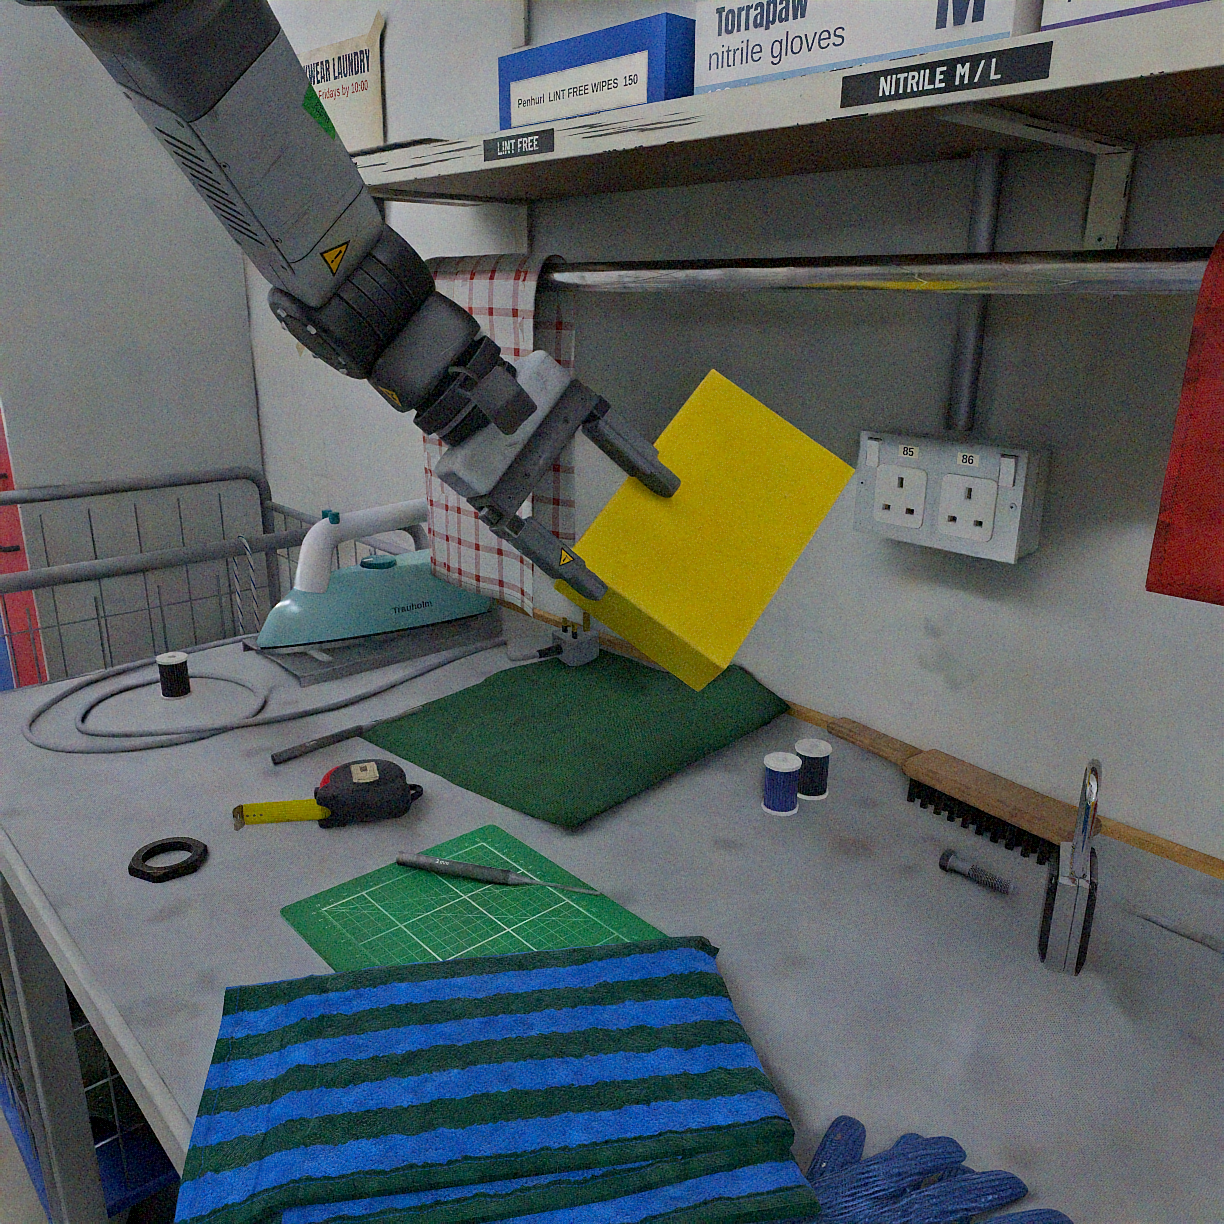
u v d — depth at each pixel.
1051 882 0.605
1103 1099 0.523
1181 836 0.758
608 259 1.090
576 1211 0.446
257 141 0.443
